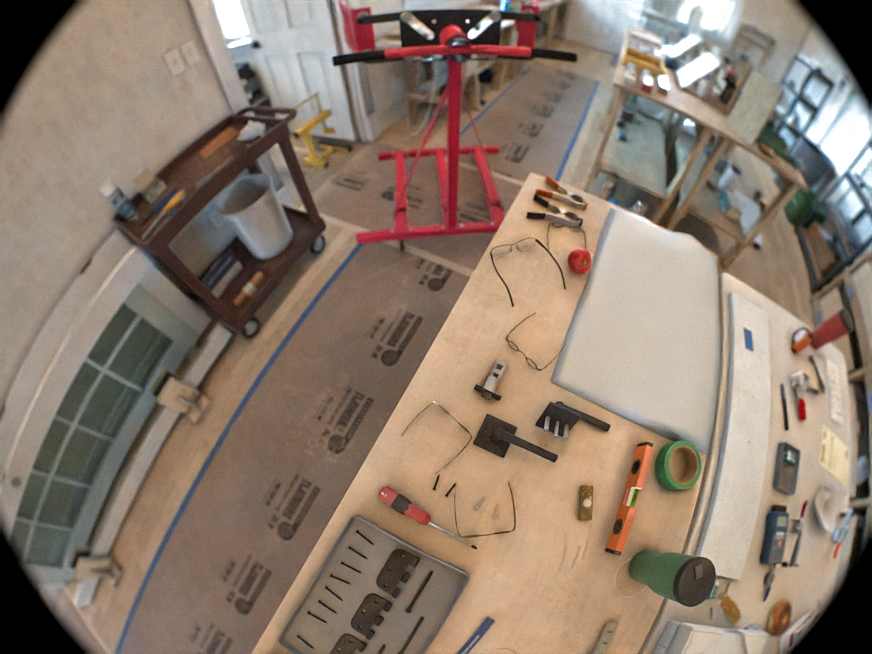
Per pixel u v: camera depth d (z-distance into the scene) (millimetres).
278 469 1260
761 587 373
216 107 1141
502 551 492
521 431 598
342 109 2138
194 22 780
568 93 2921
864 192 1051
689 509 492
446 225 1722
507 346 684
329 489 1227
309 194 1476
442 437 598
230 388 1438
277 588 1003
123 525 1041
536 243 819
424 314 1615
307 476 1251
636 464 542
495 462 572
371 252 1813
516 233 836
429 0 1949
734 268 1755
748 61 2701
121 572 902
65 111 527
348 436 1337
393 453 584
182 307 1380
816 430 534
